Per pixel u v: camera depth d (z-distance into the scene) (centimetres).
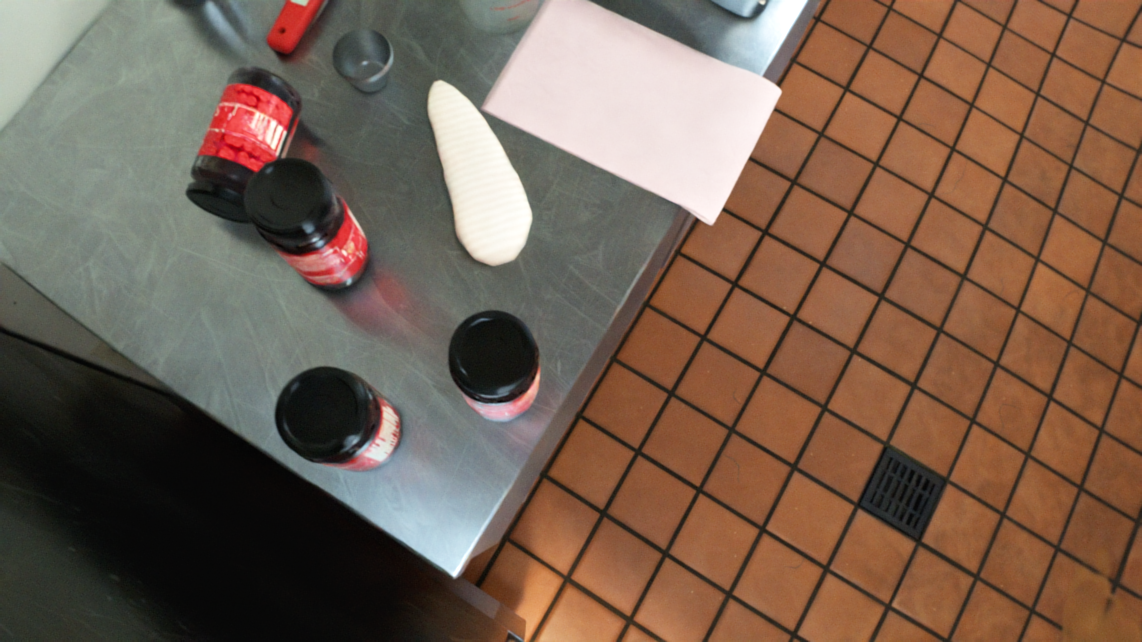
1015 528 147.6
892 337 158.2
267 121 62.6
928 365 156.7
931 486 149.8
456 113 68.5
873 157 169.9
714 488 149.1
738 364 156.2
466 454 61.2
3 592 30.8
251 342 63.6
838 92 174.4
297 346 63.5
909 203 166.9
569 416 113.8
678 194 67.6
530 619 141.9
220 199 60.5
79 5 71.6
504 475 60.8
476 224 64.8
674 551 145.7
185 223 66.4
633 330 157.9
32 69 70.6
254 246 65.9
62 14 70.4
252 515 77.8
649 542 146.2
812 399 154.5
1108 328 159.6
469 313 64.6
